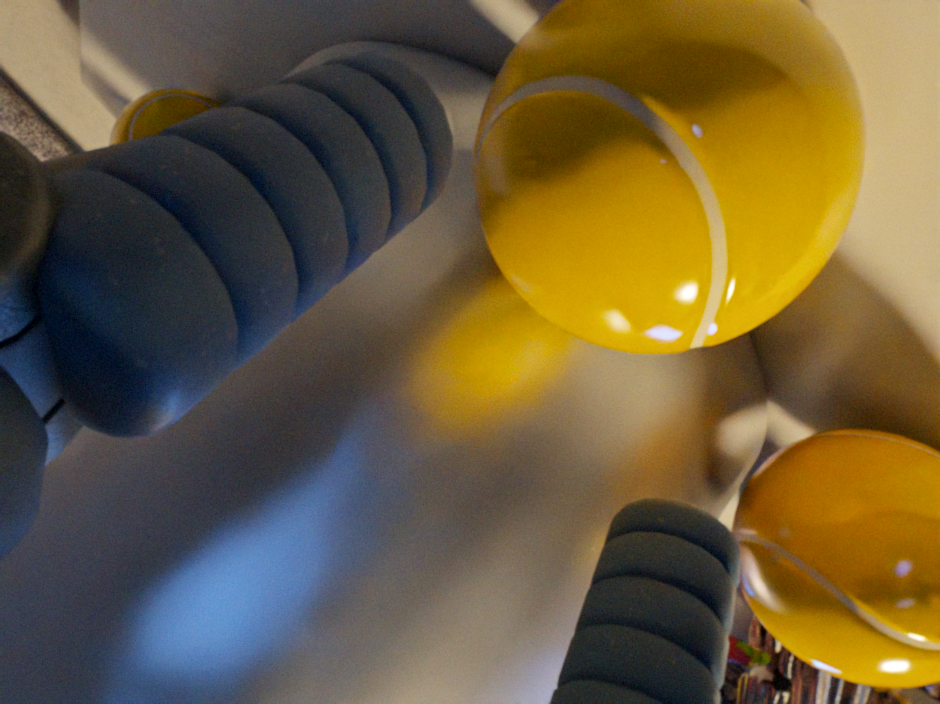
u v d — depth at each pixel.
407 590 0.123
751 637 0.336
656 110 0.079
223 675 0.110
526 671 0.137
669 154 0.079
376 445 0.125
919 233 0.120
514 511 0.133
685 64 0.078
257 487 0.119
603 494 0.144
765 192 0.080
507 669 0.134
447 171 0.058
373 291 0.134
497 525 0.131
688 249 0.083
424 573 0.124
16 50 0.455
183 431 0.121
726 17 0.079
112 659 0.107
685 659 0.060
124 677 0.107
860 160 0.088
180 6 0.254
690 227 0.082
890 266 0.130
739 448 0.180
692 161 0.079
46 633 0.107
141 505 0.115
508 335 0.137
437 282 0.136
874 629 0.134
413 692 0.123
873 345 0.149
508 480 0.133
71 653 0.106
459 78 0.159
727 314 0.092
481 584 0.129
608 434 0.144
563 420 0.139
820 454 0.153
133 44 0.323
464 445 0.130
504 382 0.135
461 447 0.130
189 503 0.116
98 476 0.117
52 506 0.115
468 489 0.129
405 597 0.122
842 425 0.180
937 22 0.093
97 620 0.108
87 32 0.357
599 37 0.083
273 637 0.114
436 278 0.137
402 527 0.124
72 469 0.118
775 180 0.080
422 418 0.128
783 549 0.147
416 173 0.053
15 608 0.108
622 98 0.080
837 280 0.142
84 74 0.430
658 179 0.080
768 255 0.085
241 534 0.116
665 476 0.156
